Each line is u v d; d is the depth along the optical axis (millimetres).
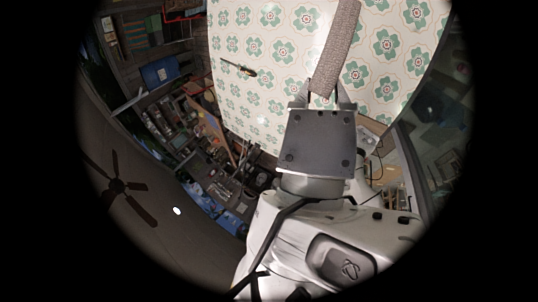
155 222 415
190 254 431
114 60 806
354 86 384
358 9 79
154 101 1923
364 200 181
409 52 203
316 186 61
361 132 418
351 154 65
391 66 266
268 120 734
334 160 67
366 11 229
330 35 100
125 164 760
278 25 410
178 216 1005
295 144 85
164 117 2292
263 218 51
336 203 52
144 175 1091
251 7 411
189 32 1836
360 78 357
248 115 816
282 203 62
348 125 78
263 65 546
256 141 964
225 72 711
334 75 105
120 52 823
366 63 319
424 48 160
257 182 2904
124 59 962
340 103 106
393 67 263
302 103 121
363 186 223
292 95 553
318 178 65
